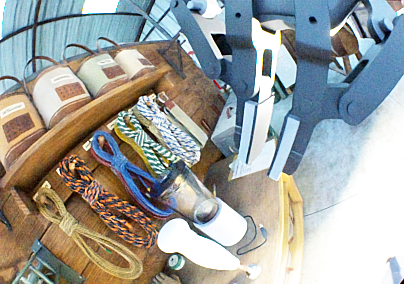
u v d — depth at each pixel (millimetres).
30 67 1157
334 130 1232
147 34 3446
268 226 443
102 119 609
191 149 869
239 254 415
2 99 140
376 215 299
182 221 239
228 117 1179
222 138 1080
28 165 211
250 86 58
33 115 268
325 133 1336
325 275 345
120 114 610
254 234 456
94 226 453
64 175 354
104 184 583
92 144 465
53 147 323
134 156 769
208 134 1385
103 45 2754
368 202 441
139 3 2631
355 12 899
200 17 62
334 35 846
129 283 390
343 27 677
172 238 206
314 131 1520
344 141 1020
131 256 388
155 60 1300
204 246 234
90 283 268
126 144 763
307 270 498
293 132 52
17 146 183
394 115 412
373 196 420
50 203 288
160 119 745
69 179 360
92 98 487
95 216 481
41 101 296
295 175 1333
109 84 519
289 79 2551
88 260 340
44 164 314
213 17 69
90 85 496
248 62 53
